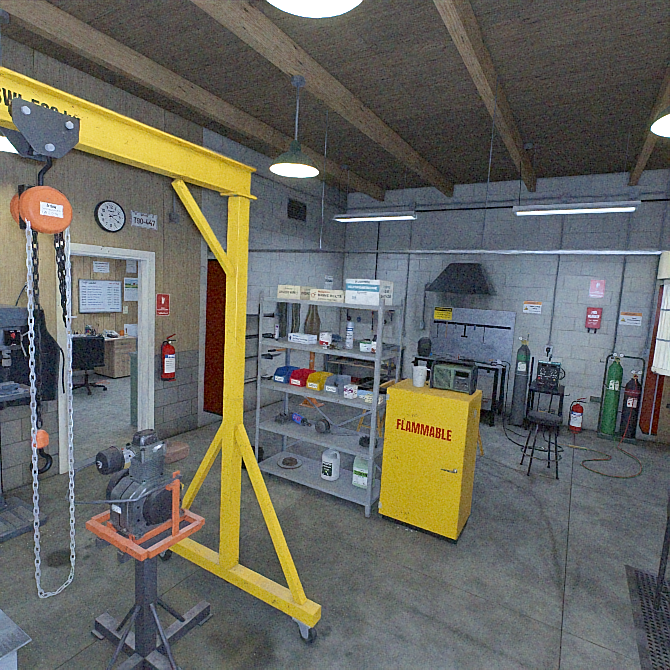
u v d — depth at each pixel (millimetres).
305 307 6998
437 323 7075
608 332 5858
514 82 3453
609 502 3892
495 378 5883
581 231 5938
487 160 5484
